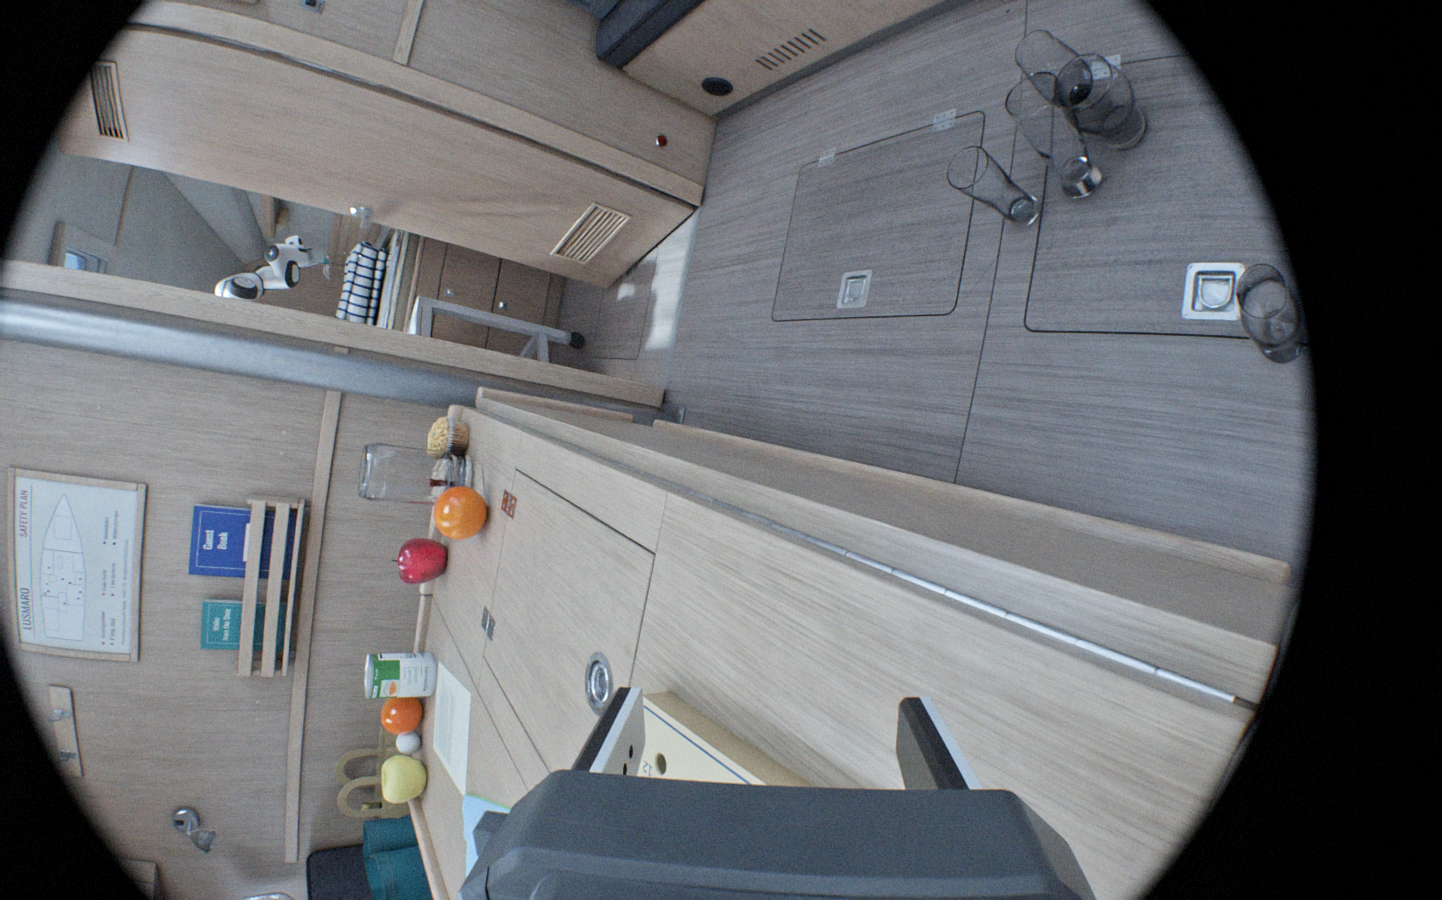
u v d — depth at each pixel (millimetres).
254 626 1294
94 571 1153
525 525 694
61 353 1069
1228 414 645
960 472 974
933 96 1095
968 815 96
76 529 1125
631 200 1750
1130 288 767
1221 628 173
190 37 1096
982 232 984
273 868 1436
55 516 1098
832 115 1339
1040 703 203
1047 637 217
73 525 1121
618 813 105
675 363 1798
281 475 1338
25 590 1071
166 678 1260
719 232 1686
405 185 1667
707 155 1774
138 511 1184
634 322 2068
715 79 1531
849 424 1194
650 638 434
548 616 601
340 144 1484
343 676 1475
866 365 1176
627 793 110
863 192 1233
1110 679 184
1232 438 638
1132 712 175
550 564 614
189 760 1303
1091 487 790
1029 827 91
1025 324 909
